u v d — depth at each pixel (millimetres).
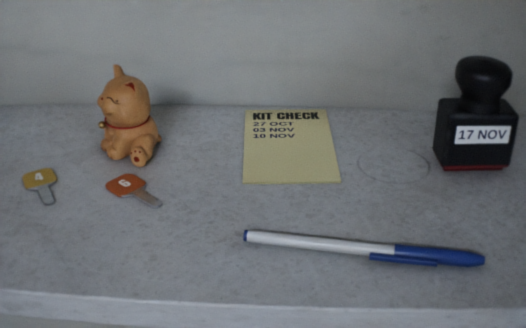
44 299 355
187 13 531
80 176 465
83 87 574
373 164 473
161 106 568
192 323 354
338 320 345
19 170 474
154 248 390
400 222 408
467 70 422
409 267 369
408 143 501
